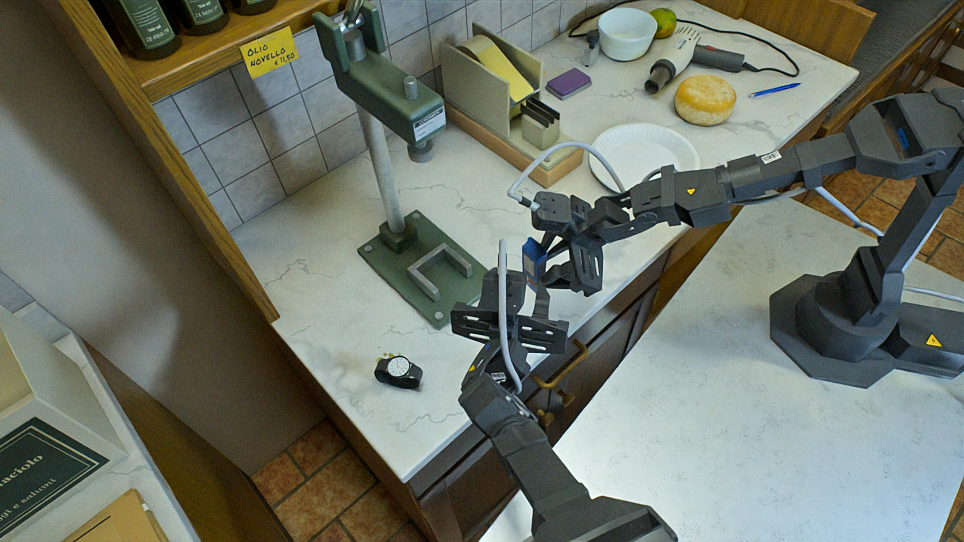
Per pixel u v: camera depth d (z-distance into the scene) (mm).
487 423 564
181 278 1160
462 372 970
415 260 1091
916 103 635
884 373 911
